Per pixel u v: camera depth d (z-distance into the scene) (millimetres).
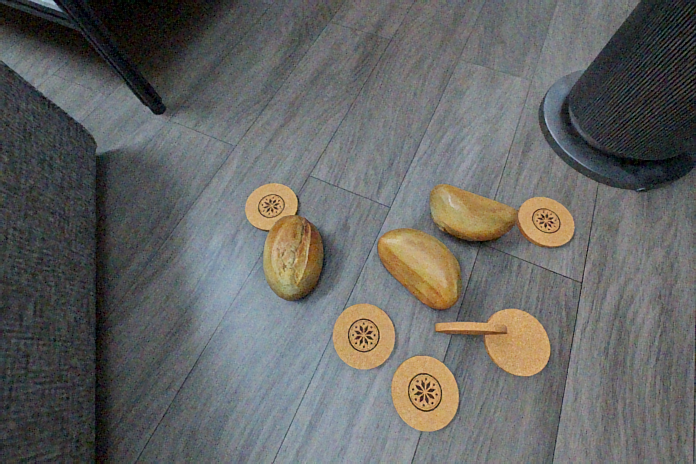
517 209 577
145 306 514
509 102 684
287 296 478
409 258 454
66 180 503
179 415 450
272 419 446
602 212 573
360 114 675
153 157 636
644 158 559
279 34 785
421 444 432
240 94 704
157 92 709
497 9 814
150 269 539
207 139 653
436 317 501
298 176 613
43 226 432
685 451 425
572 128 626
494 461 423
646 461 421
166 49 768
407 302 511
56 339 401
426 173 612
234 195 597
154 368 476
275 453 430
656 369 466
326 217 576
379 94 698
